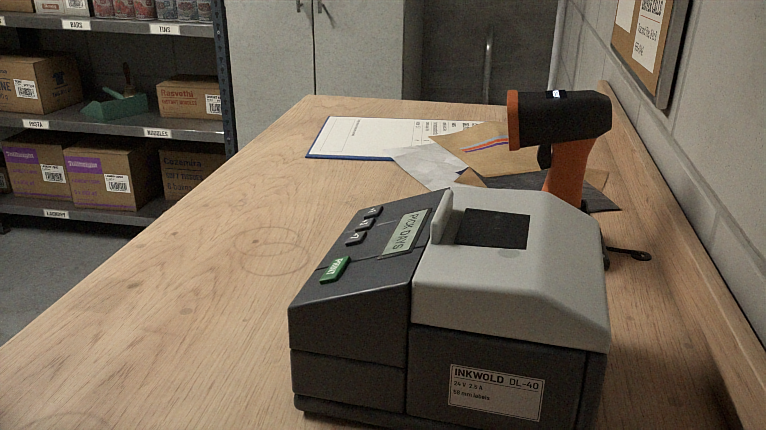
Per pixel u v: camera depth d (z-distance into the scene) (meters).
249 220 0.784
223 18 2.187
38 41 2.849
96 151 2.543
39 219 2.875
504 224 0.470
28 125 2.495
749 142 0.530
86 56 2.836
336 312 0.427
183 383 0.508
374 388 0.445
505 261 0.420
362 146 1.031
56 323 0.582
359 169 0.949
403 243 0.463
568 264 0.433
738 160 0.550
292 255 0.703
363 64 2.111
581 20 1.777
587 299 0.404
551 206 0.505
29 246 2.640
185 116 2.509
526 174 0.927
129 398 0.492
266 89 2.209
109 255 2.577
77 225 2.824
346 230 0.541
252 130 2.282
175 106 2.497
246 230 0.758
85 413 0.477
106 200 2.618
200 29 2.212
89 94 2.833
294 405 0.473
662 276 0.671
